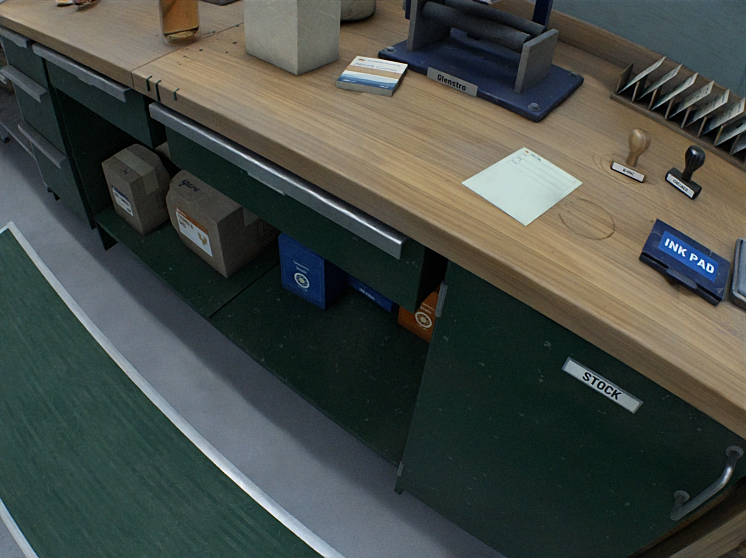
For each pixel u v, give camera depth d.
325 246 0.776
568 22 0.964
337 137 0.675
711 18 0.787
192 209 1.342
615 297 0.517
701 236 0.600
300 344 1.308
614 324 0.493
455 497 0.992
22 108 1.513
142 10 1.035
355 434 1.161
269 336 1.318
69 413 1.272
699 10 0.794
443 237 0.577
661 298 0.521
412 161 0.648
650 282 0.536
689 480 0.562
